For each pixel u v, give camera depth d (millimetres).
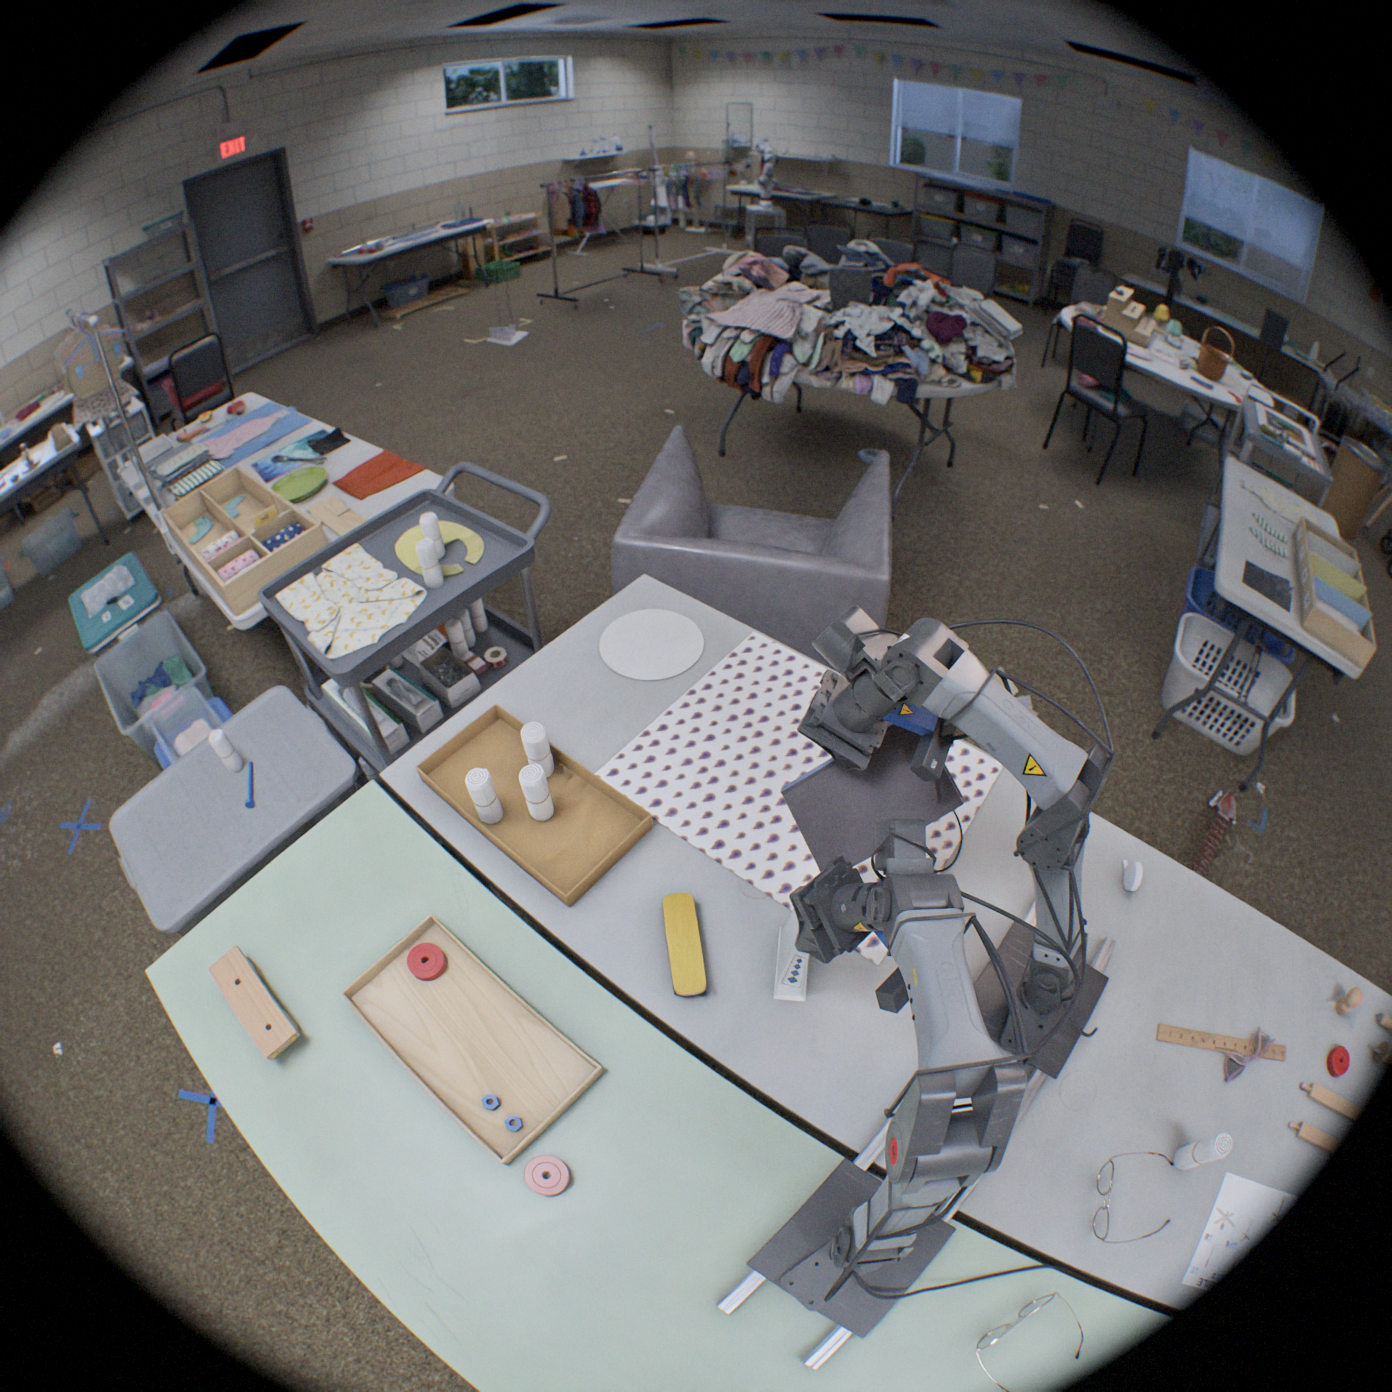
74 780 2116
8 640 2769
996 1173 740
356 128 4764
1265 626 1660
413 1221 712
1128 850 1090
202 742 1445
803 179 7125
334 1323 997
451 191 6009
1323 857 1746
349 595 1519
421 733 1674
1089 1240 634
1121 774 2091
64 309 3606
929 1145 448
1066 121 4702
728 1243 708
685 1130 827
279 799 1343
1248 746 2049
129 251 3599
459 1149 797
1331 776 1986
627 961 1011
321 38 3356
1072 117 4626
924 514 3153
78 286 3603
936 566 2873
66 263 3387
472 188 6171
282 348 5625
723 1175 779
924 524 3094
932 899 634
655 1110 849
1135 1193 668
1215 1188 632
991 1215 695
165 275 4004
